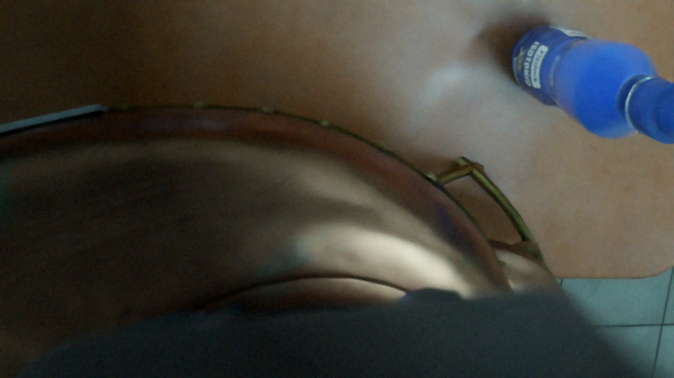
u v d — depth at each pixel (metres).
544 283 0.410
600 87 0.371
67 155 0.229
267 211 0.248
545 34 0.481
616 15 0.561
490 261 0.301
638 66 0.375
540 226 0.540
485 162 0.517
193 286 0.235
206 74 0.431
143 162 0.236
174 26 0.422
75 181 0.226
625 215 0.575
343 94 0.469
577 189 0.553
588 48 0.401
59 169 0.226
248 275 0.243
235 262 0.241
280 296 0.245
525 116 0.529
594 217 0.561
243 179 0.248
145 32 0.415
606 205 0.566
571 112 0.396
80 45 0.401
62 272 0.221
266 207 0.248
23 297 0.216
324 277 0.252
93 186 0.227
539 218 0.539
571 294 1.385
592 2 0.550
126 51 0.412
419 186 0.301
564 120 0.545
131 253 0.229
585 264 0.560
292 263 0.249
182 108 0.284
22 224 0.217
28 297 0.217
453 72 0.502
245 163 0.251
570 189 0.550
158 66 0.419
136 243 0.230
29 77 0.391
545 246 0.543
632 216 0.578
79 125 0.248
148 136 0.244
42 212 0.220
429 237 0.275
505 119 0.522
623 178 0.572
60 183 0.224
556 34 0.473
